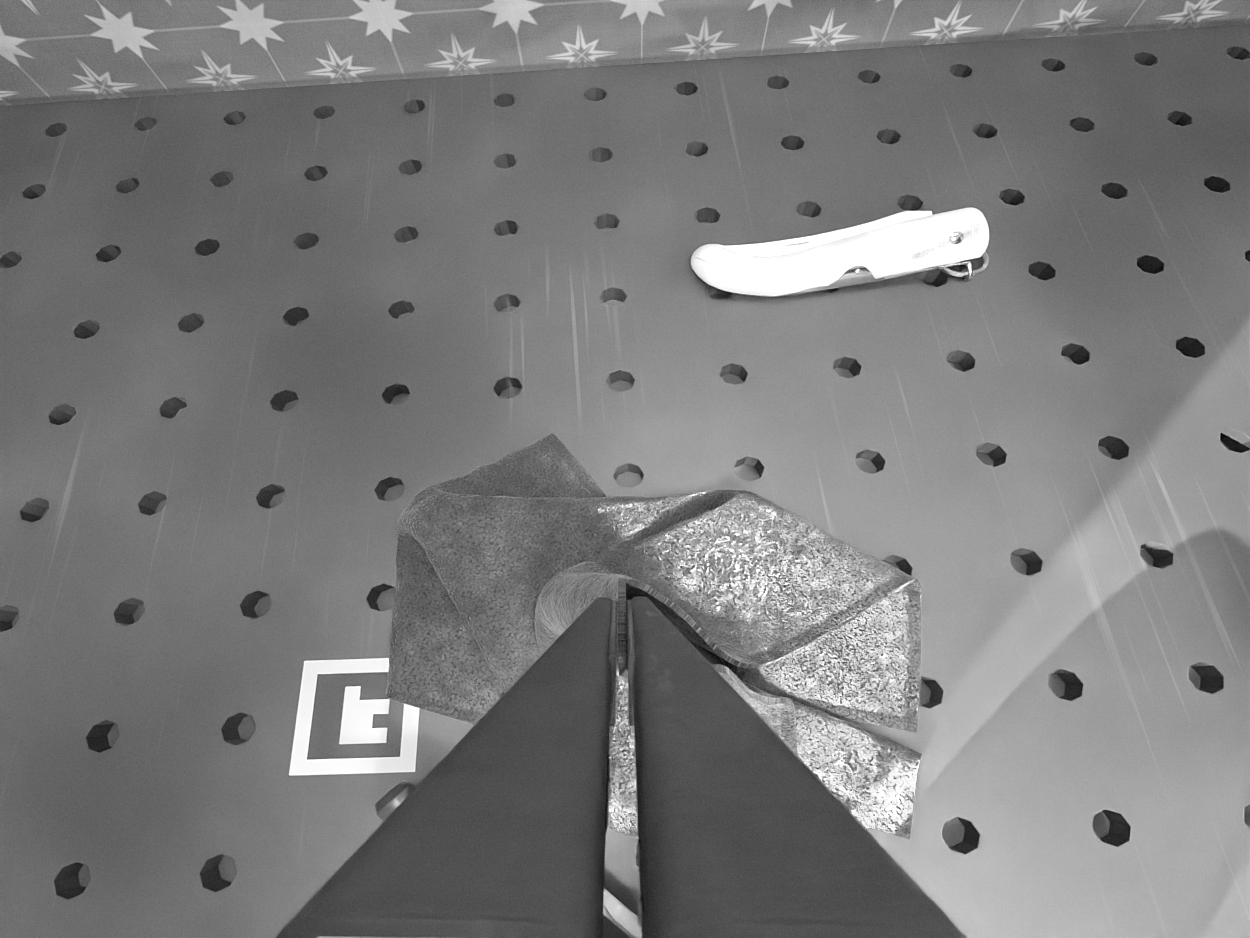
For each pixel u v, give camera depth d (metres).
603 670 0.120
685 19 0.389
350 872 0.065
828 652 0.272
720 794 0.078
